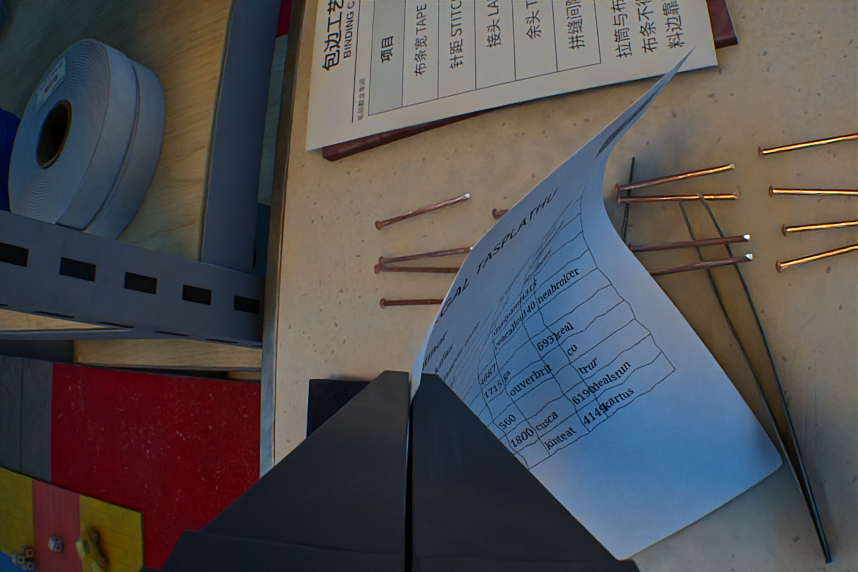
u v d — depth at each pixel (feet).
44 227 0.897
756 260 0.842
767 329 0.820
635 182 0.924
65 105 1.287
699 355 0.828
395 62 1.138
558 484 0.845
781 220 0.835
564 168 0.550
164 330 1.127
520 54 1.027
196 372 4.065
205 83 1.277
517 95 1.016
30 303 0.865
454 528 0.279
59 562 5.398
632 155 0.948
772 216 0.842
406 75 1.121
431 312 1.050
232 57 1.289
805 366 0.788
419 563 0.233
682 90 0.930
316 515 0.276
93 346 3.184
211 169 1.227
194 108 1.278
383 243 1.115
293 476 0.308
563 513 0.299
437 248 1.066
